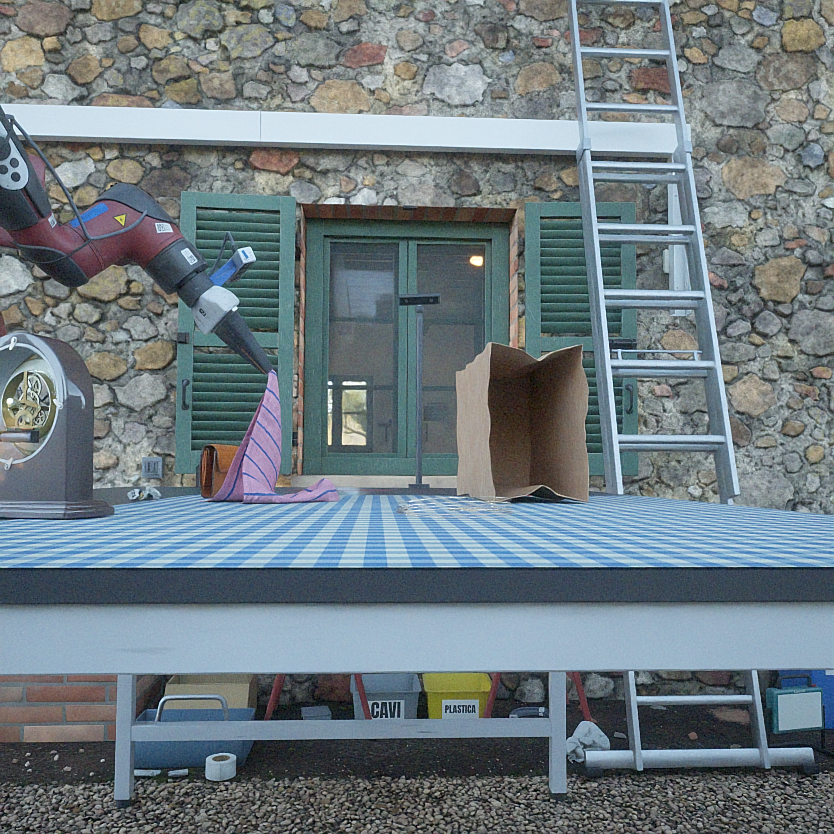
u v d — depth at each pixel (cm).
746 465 333.6
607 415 272.9
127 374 321.9
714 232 339.3
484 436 130.5
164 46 331.3
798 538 63.8
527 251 321.2
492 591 44.5
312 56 333.7
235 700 280.3
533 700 320.8
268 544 56.4
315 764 252.4
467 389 145.9
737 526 77.1
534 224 321.8
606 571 44.9
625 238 302.3
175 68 328.7
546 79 339.0
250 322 313.5
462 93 334.7
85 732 272.1
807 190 340.9
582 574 44.8
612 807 222.5
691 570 45.1
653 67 343.1
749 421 335.7
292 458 323.1
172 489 201.4
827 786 236.5
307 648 44.8
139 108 320.0
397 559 47.5
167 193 326.7
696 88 342.6
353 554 50.1
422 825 209.2
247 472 119.3
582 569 44.9
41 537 61.0
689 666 45.8
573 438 133.3
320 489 127.1
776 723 258.1
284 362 312.9
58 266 114.6
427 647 45.1
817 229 341.5
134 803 223.4
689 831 208.4
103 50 329.8
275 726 223.0
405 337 347.1
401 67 335.2
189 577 43.7
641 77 340.0
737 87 343.7
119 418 321.0
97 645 44.2
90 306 322.3
